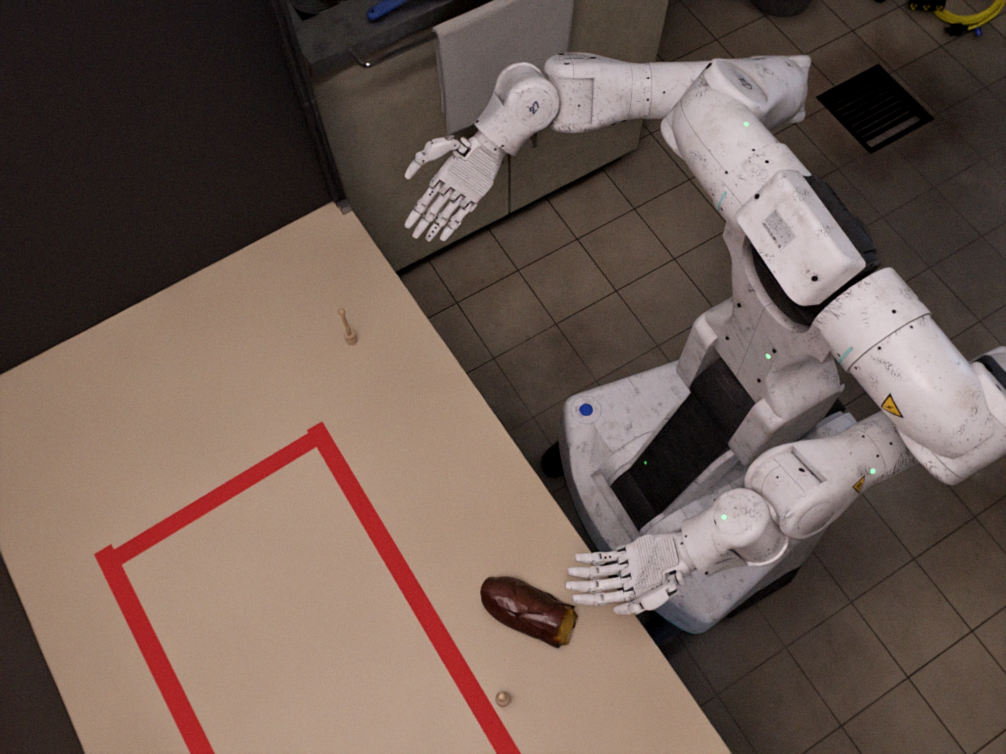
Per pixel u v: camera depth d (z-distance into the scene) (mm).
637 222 2419
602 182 2475
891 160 2503
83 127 1110
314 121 1320
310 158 1406
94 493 1314
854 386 2216
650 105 1208
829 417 1694
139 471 1328
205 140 1246
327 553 1276
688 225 2415
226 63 1158
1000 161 2500
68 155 1131
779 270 839
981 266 2358
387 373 1393
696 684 1925
